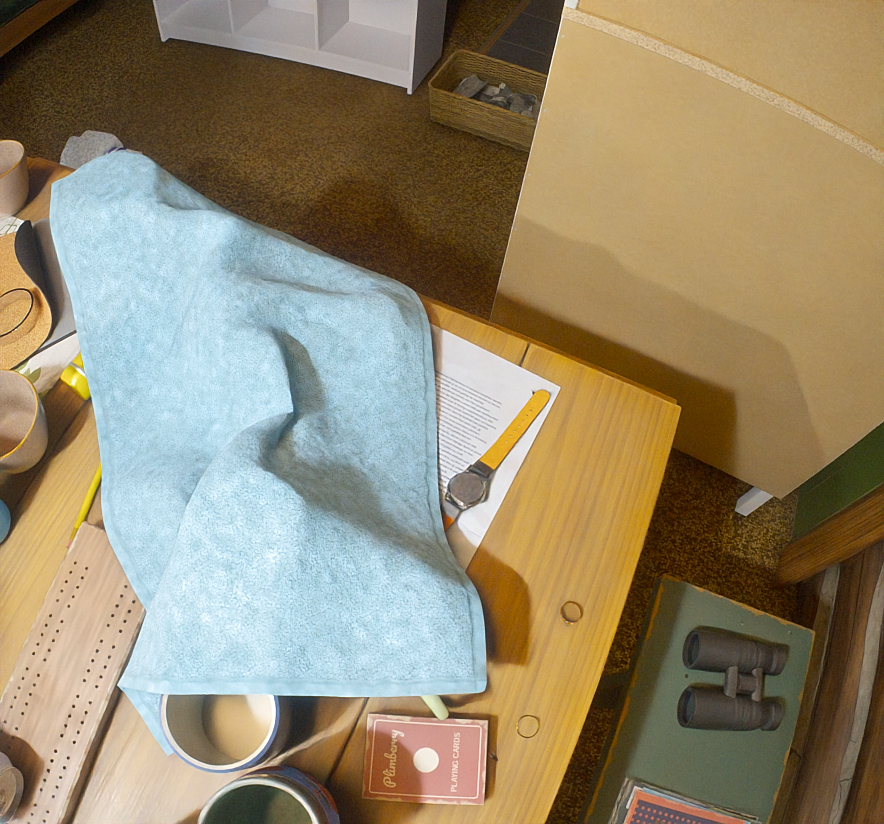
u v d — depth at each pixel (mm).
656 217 883
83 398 566
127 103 1902
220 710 462
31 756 411
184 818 424
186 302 579
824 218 745
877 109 599
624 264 984
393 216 1731
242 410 535
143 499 502
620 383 643
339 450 534
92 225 553
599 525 571
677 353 1089
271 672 396
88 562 491
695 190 814
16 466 499
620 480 593
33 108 1879
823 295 841
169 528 490
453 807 450
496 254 1699
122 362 573
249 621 402
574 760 1138
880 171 649
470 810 450
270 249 610
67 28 2138
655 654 820
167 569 418
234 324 538
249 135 1850
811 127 657
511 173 1858
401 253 1670
